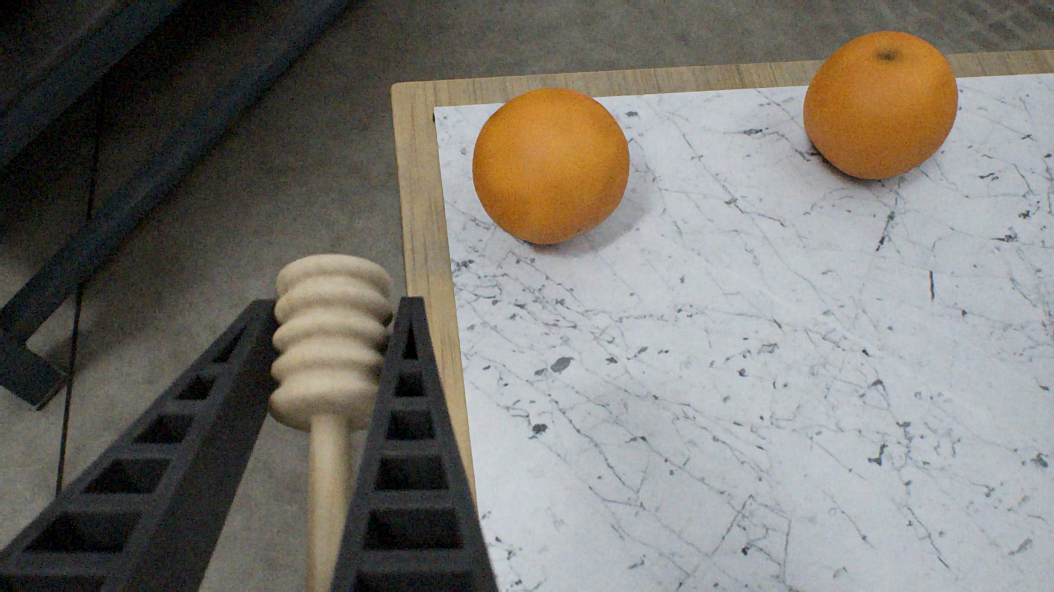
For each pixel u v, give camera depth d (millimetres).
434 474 101
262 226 1319
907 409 348
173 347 1216
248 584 1077
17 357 1062
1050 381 359
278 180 1360
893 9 1650
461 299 356
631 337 354
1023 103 432
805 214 389
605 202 330
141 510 91
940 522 327
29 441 1138
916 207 396
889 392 351
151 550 87
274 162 1375
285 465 1150
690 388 345
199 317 1241
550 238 334
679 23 1586
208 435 104
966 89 433
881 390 351
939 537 324
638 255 372
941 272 380
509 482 322
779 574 313
